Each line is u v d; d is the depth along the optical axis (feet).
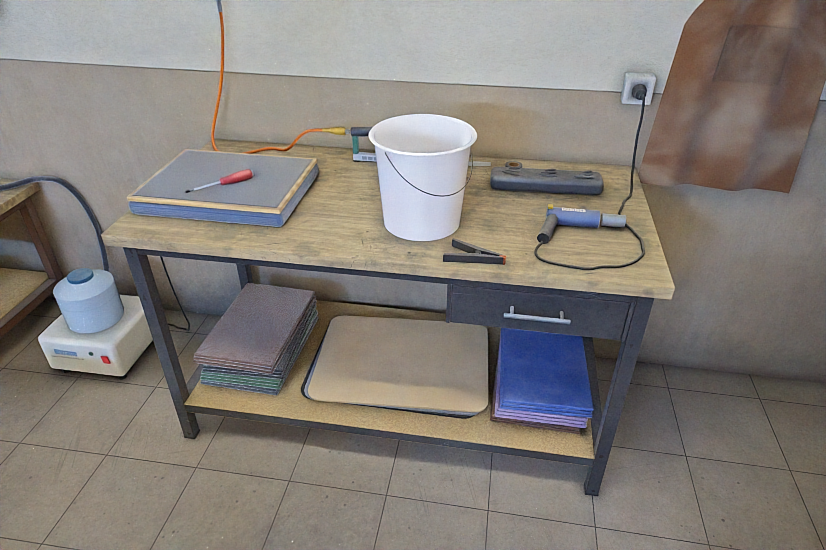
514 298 5.137
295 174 5.965
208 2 6.371
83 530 6.103
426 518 6.189
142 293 5.848
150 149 7.515
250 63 6.667
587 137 6.498
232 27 6.476
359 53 6.401
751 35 5.542
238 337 6.913
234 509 6.283
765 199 6.560
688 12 5.675
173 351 6.374
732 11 5.393
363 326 7.688
